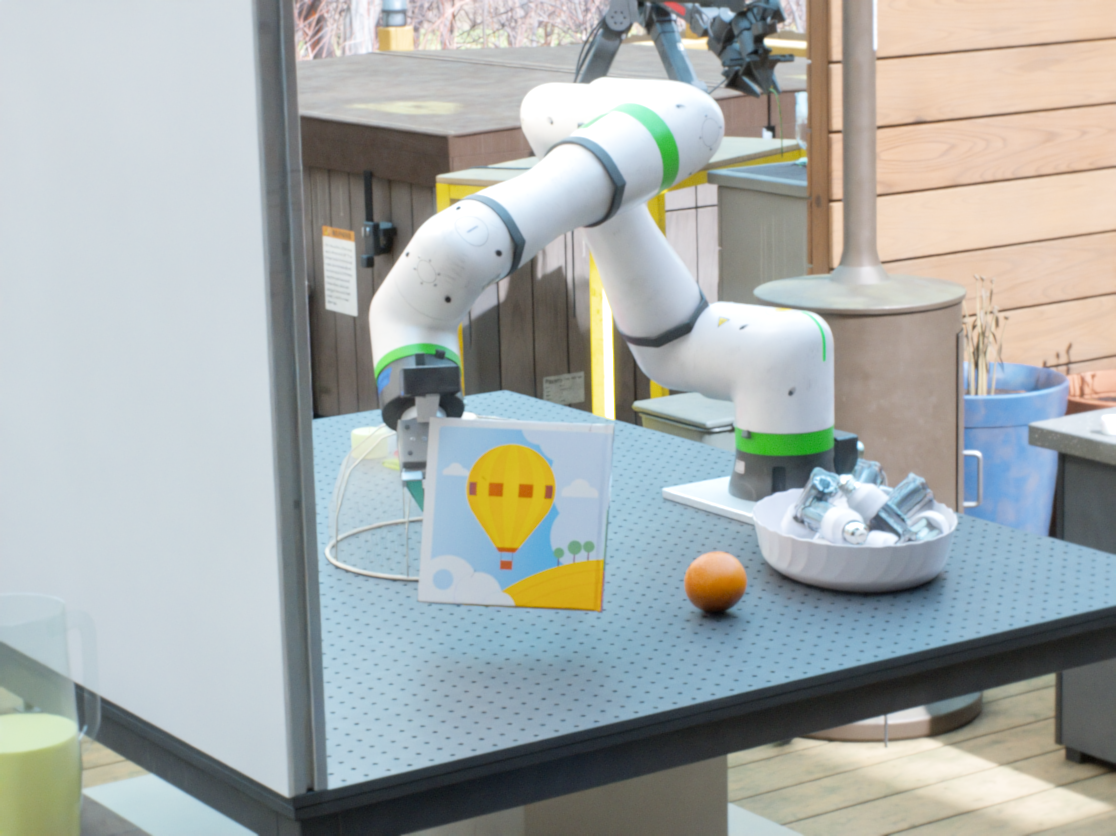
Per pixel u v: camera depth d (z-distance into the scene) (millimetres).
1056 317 6390
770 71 6221
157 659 3001
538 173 3468
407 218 7470
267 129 2663
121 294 2953
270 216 2679
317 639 2781
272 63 2655
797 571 3496
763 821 4213
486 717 3027
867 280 5291
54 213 3066
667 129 3575
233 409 2775
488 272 3359
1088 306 6441
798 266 6277
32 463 3209
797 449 3870
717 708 3076
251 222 2691
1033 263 6325
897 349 5185
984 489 5850
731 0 6240
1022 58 6211
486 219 3365
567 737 2969
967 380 5974
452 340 3426
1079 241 6394
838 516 3475
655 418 6170
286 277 2709
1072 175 6351
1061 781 5060
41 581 3234
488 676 3173
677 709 3045
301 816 2802
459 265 3328
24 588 3279
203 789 2988
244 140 2681
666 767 3063
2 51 3123
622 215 3832
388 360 3398
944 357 5247
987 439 5815
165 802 4362
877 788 5048
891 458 5224
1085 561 3592
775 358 3845
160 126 2824
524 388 7463
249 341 2728
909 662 3222
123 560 3039
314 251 7908
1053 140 6301
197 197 2778
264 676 2798
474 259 3335
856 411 5204
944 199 6147
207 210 2764
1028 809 4924
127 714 3097
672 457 4238
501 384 7423
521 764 2942
